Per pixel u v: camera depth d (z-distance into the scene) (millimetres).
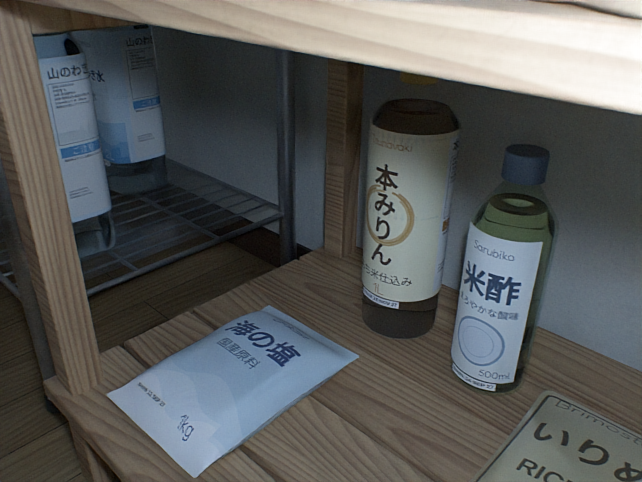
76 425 476
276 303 626
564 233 576
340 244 710
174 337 570
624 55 105
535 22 114
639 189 513
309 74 749
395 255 524
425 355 551
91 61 772
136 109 805
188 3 188
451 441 456
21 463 578
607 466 380
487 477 382
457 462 438
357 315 608
